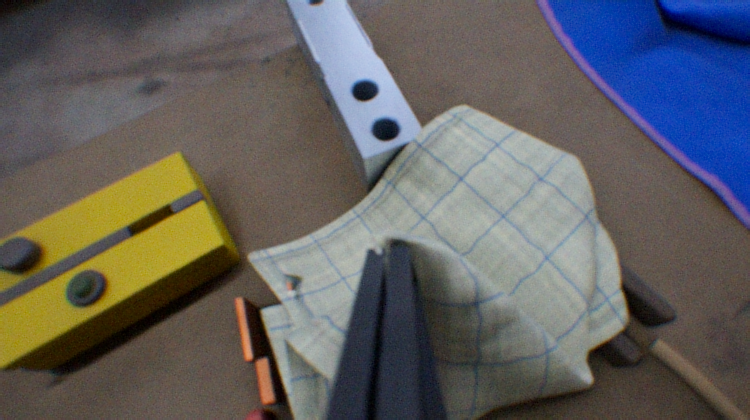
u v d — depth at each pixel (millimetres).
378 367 63
